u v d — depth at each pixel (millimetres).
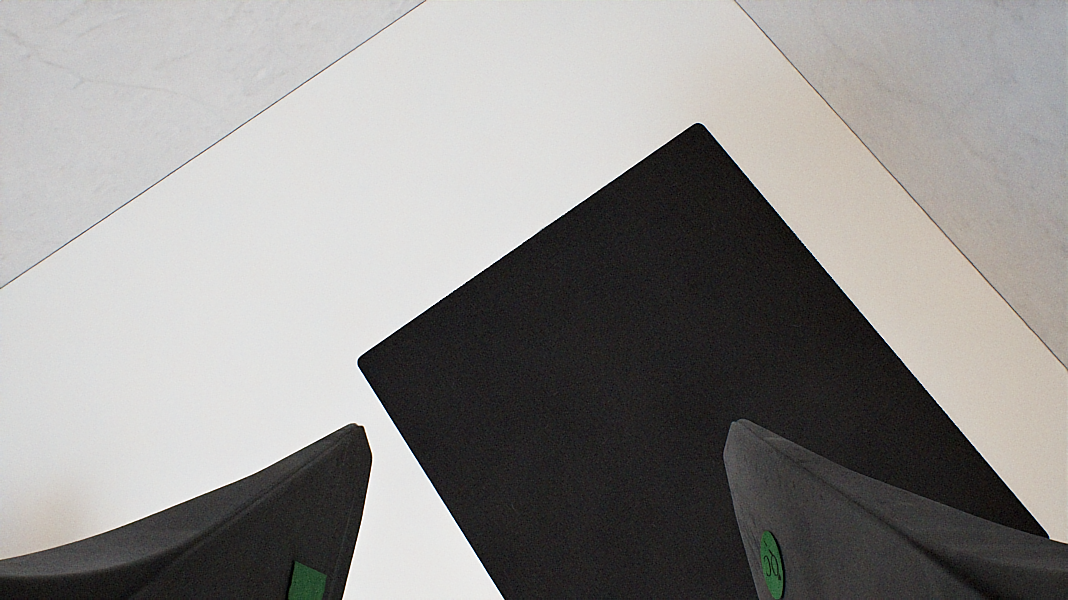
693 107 568
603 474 516
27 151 504
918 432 499
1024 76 384
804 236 539
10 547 556
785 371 517
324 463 119
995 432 498
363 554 526
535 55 592
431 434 534
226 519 88
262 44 548
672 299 535
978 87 416
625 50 584
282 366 562
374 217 578
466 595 513
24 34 433
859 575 89
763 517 124
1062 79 365
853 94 522
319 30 570
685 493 507
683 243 543
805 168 549
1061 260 443
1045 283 468
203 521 87
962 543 75
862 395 508
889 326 519
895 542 80
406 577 520
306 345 563
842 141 550
